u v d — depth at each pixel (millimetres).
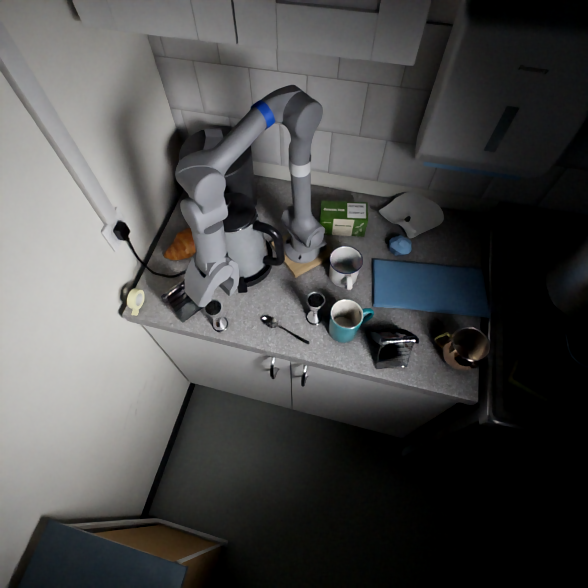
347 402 1339
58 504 1013
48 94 718
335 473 1679
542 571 1492
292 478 1676
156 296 1088
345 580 1502
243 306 1063
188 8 636
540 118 762
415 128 993
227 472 1697
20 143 683
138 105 992
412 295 1049
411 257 1118
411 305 1034
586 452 925
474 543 1542
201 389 1874
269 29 631
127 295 1130
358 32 601
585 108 725
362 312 936
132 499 1463
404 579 1496
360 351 991
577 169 974
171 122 1169
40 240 772
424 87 899
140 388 1336
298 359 996
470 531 1562
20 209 711
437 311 1029
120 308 1108
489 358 969
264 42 651
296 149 775
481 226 1160
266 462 1710
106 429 1171
